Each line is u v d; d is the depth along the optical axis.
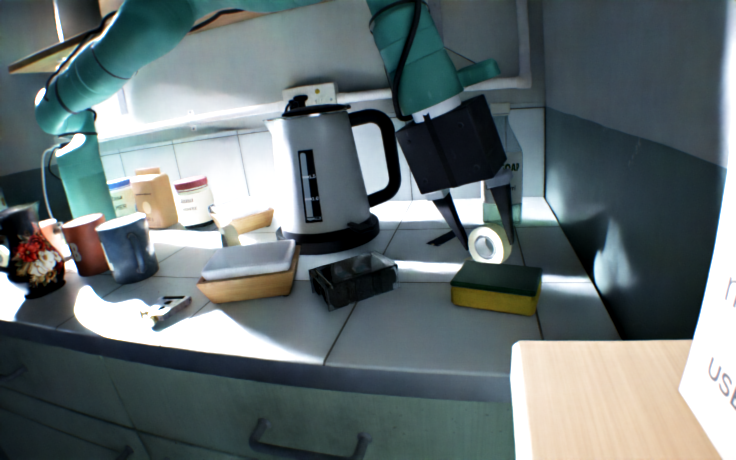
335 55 0.801
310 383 0.376
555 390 0.091
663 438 0.071
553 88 0.649
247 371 0.392
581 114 0.482
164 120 0.956
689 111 0.216
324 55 0.806
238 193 0.964
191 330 0.440
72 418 0.573
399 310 0.437
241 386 0.418
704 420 0.070
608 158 0.387
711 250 0.200
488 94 0.757
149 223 0.886
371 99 0.801
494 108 0.590
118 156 1.020
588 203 0.472
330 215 0.611
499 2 0.689
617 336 0.341
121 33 0.470
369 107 0.824
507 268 0.434
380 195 0.676
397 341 0.383
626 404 0.082
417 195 0.856
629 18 0.293
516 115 0.747
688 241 0.227
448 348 0.362
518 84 0.716
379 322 0.419
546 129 0.745
